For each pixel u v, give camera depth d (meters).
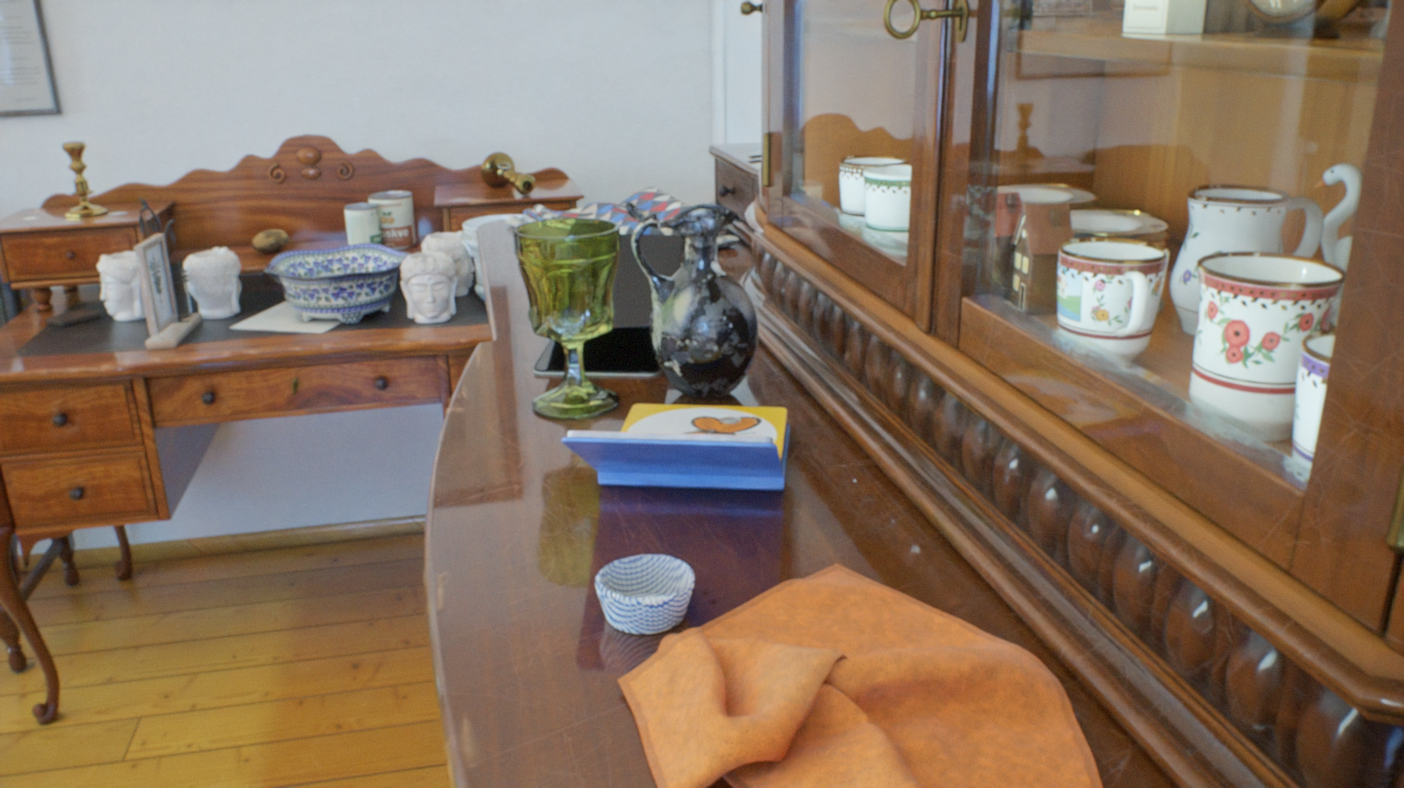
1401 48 0.341
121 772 2.086
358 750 2.146
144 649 2.492
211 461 2.867
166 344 2.080
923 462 0.738
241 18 2.542
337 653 2.471
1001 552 0.626
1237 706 0.441
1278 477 0.416
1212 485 0.453
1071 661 0.533
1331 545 0.390
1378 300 0.360
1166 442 0.482
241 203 2.591
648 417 0.837
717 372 0.888
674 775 0.465
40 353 2.071
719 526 0.699
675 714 0.498
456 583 0.636
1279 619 0.407
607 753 0.490
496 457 0.811
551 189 2.583
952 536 0.660
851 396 0.866
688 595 0.587
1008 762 0.475
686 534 0.690
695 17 2.760
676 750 0.478
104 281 2.243
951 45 0.655
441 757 2.124
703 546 0.673
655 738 0.493
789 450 0.815
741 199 1.529
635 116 2.810
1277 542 0.418
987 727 0.498
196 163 2.623
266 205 2.605
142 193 2.537
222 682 2.367
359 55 2.623
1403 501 0.351
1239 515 0.438
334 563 2.871
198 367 2.056
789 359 0.978
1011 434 0.595
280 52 2.584
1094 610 0.545
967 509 0.673
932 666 0.503
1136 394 0.505
